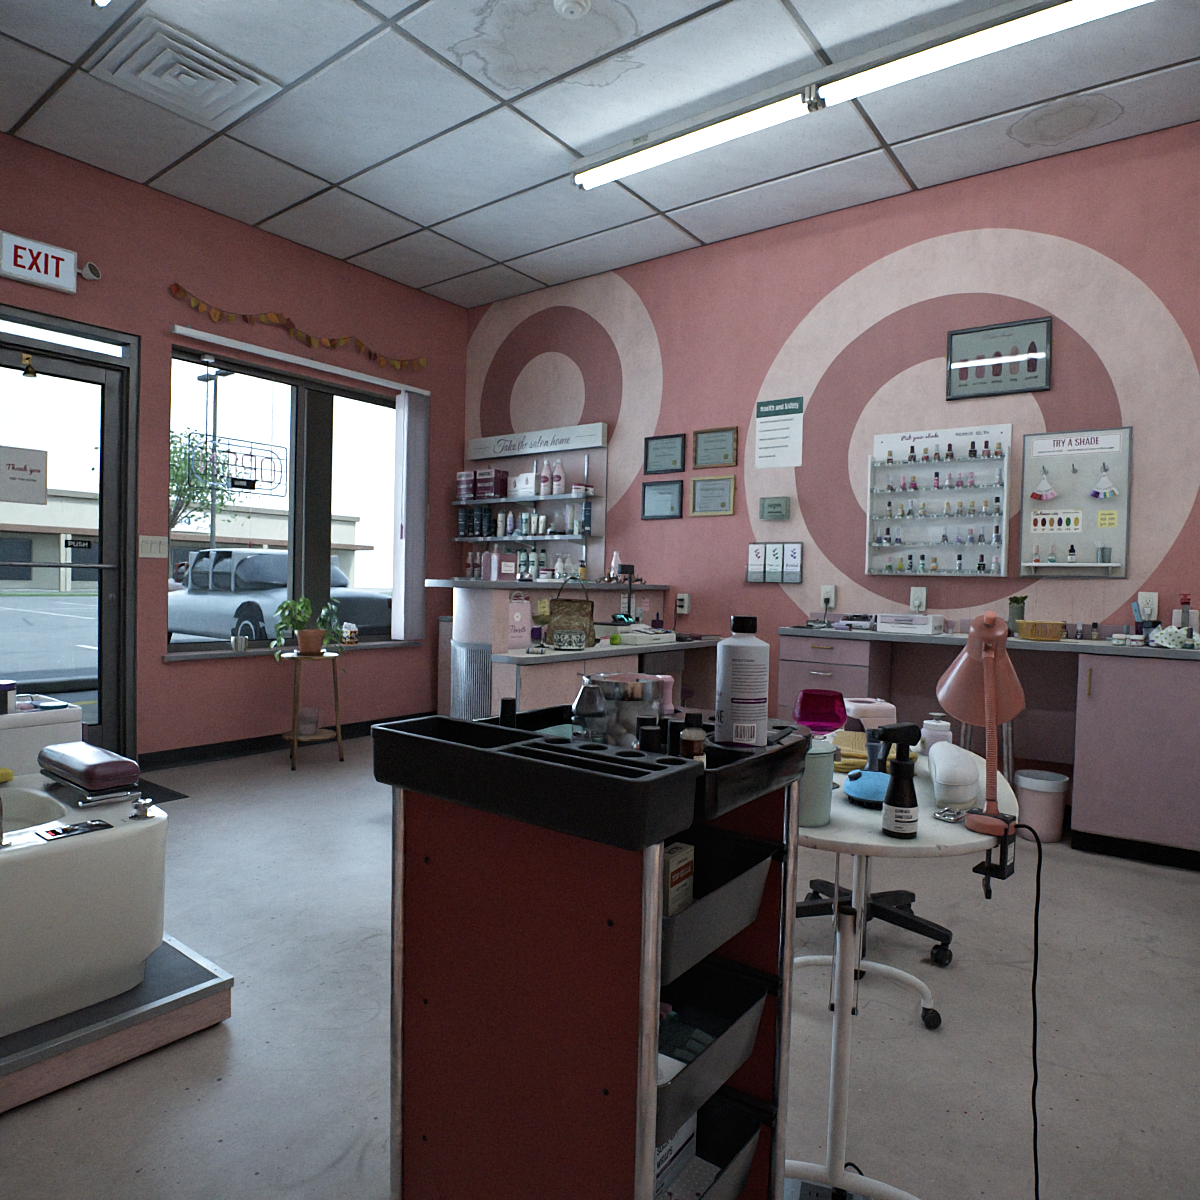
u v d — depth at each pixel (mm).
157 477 4149
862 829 1180
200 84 3148
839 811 1274
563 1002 776
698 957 812
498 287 5398
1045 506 3590
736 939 997
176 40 2887
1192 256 3248
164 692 4218
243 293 4486
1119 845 3135
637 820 678
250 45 2919
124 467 4070
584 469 5202
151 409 4110
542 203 4173
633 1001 725
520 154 3684
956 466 3820
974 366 3772
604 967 745
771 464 4420
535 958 798
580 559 5228
